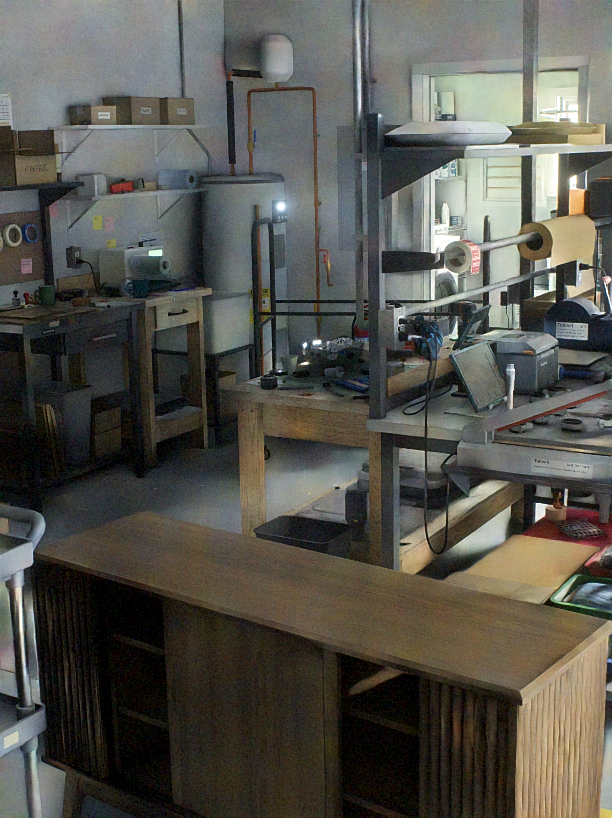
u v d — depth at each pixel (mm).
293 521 4194
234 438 6882
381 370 3317
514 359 3597
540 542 4258
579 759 2305
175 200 7123
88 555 2790
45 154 5749
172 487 5925
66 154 6281
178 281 7226
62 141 6238
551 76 9384
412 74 6788
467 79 9750
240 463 4377
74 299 5870
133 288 6112
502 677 2110
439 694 2162
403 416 3376
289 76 6982
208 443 6780
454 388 3739
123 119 6354
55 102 6171
